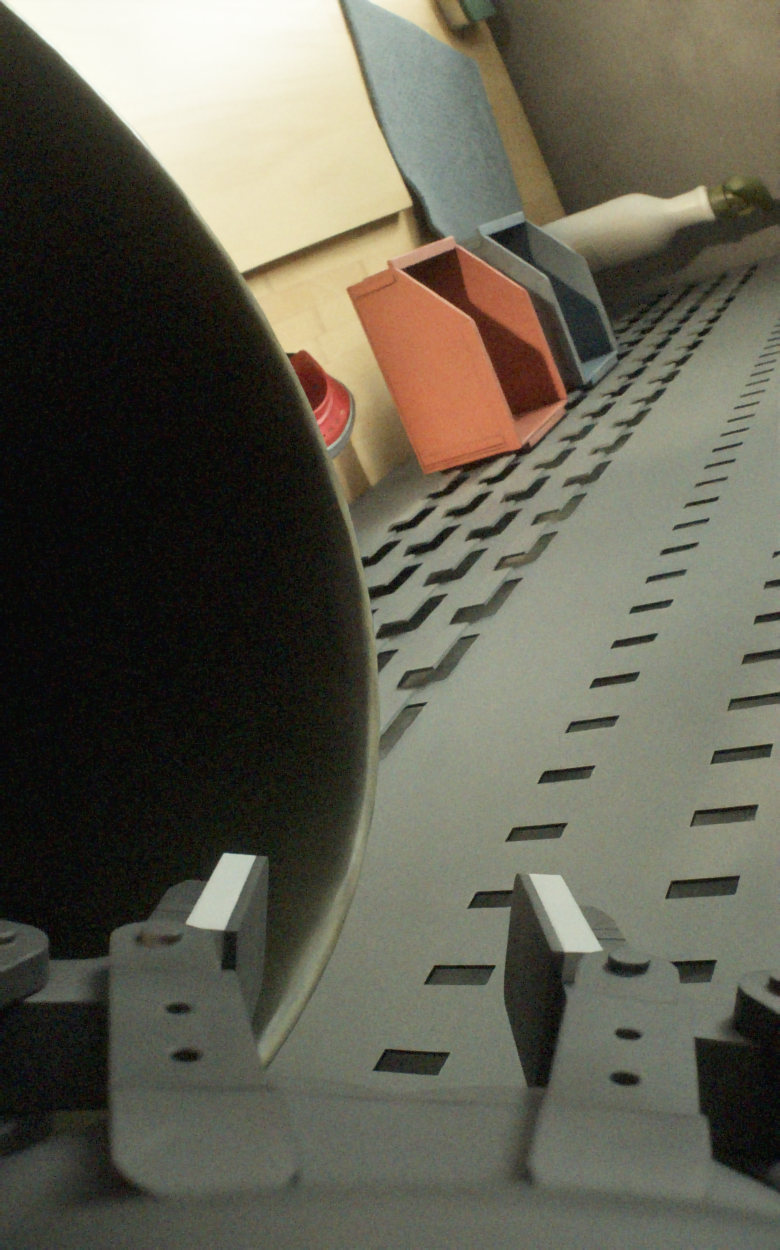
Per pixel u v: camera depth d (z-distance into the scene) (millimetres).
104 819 224
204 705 223
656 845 238
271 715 214
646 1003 95
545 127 1208
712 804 243
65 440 223
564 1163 62
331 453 606
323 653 212
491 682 361
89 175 177
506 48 1173
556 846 254
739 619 327
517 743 312
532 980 136
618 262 1141
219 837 209
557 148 1215
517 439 651
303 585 214
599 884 233
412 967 232
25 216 186
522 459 656
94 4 563
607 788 269
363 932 253
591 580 412
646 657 330
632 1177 60
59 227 188
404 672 402
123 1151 59
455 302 731
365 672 209
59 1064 107
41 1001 106
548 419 698
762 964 188
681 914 212
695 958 198
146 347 204
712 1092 109
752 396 581
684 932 206
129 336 203
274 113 713
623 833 248
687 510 443
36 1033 106
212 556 221
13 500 236
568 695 328
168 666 228
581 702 320
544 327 767
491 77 1136
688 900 215
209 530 220
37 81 160
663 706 296
